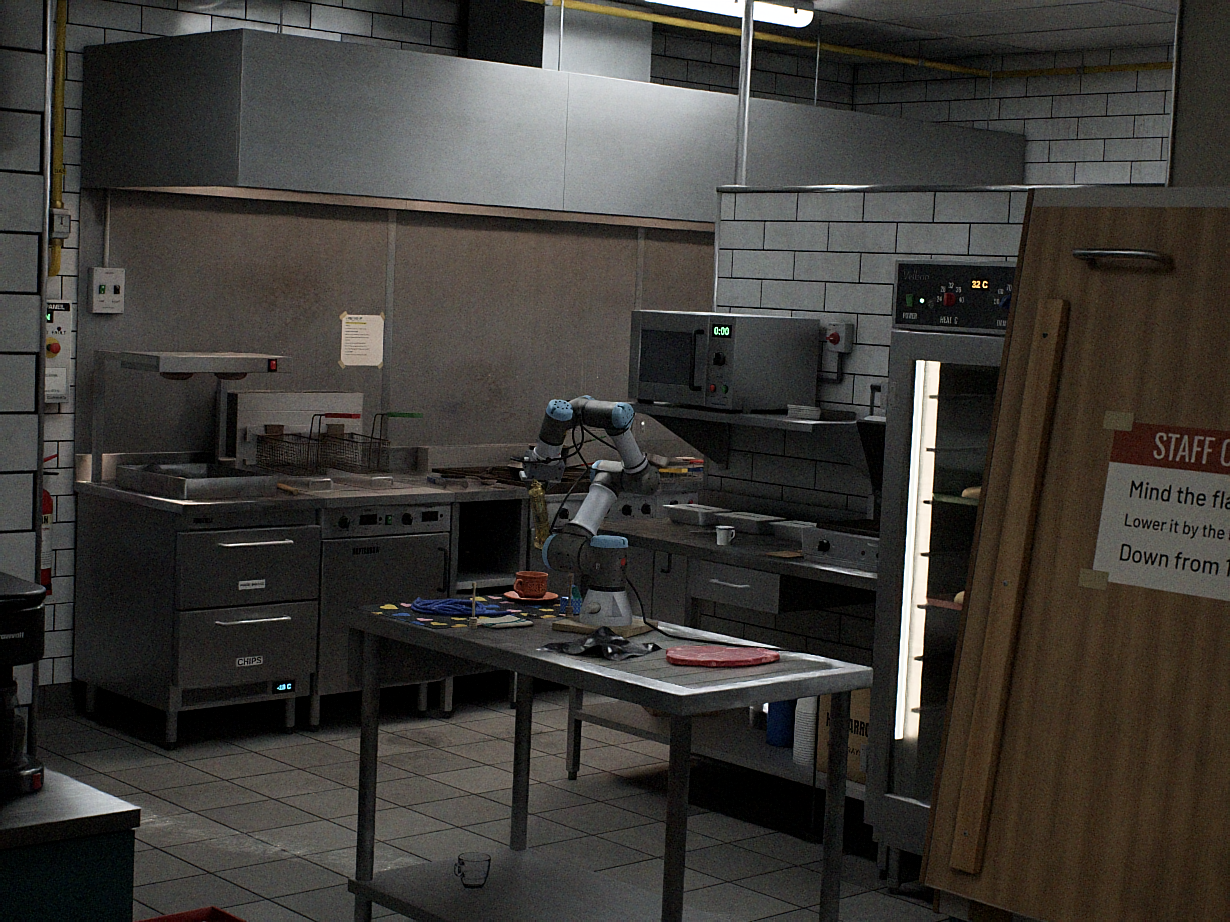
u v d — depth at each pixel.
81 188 7.622
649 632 4.923
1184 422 2.611
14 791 3.162
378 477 8.009
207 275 8.016
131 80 7.322
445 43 8.696
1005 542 2.766
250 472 7.627
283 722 7.843
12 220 3.485
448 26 8.698
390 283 8.606
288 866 5.955
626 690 4.311
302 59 6.935
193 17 7.880
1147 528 2.629
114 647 7.519
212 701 7.357
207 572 7.235
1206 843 2.510
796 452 7.157
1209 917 2.494
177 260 7.921
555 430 4.907
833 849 4.604
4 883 3.001
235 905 5.574
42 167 3.516
